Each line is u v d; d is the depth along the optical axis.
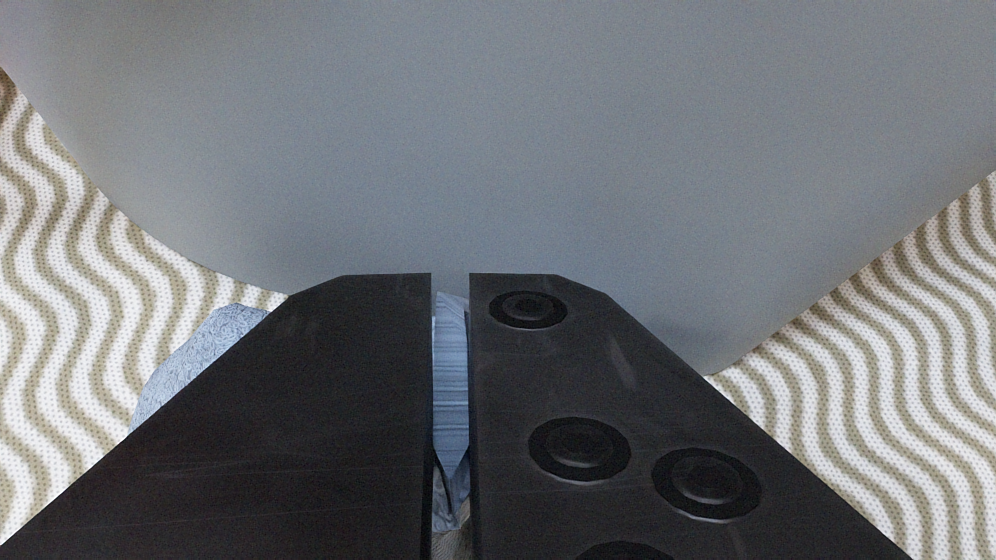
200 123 0.199
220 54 0.172
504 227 0.217
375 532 0.061
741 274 0.216
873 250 0.198
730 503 0.064
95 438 0.268
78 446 0.267
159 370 0.251
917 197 0.173
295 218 0.235
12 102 0.318
